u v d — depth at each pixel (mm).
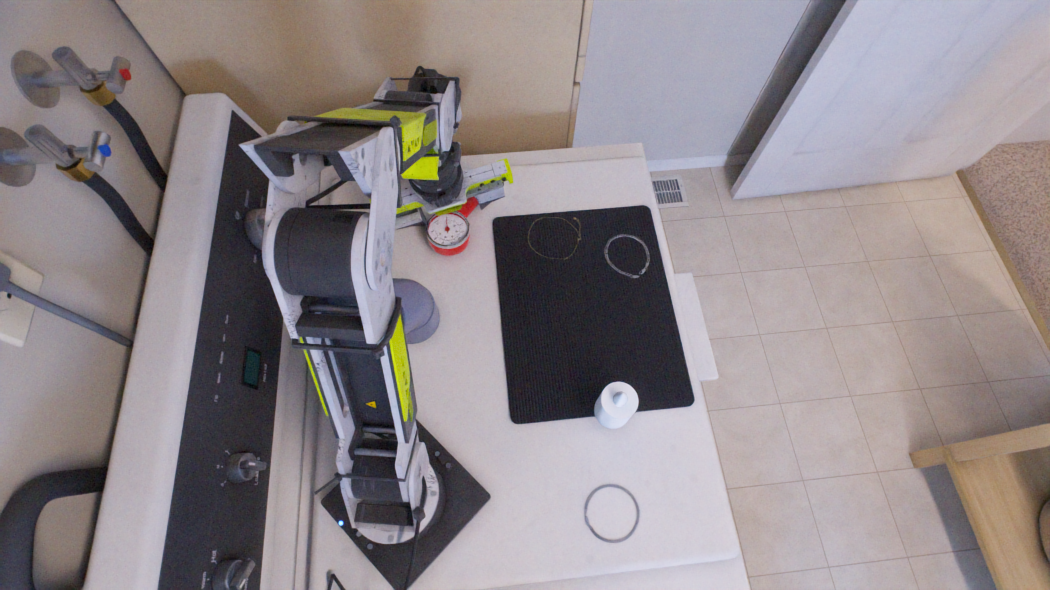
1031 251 1889
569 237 783
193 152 665
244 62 755
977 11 1305
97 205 623
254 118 851
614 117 1723
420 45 760
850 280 1828
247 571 552
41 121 555
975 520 1372
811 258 1860
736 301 1788
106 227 634
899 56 1401
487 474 649
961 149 1848
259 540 614
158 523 500
